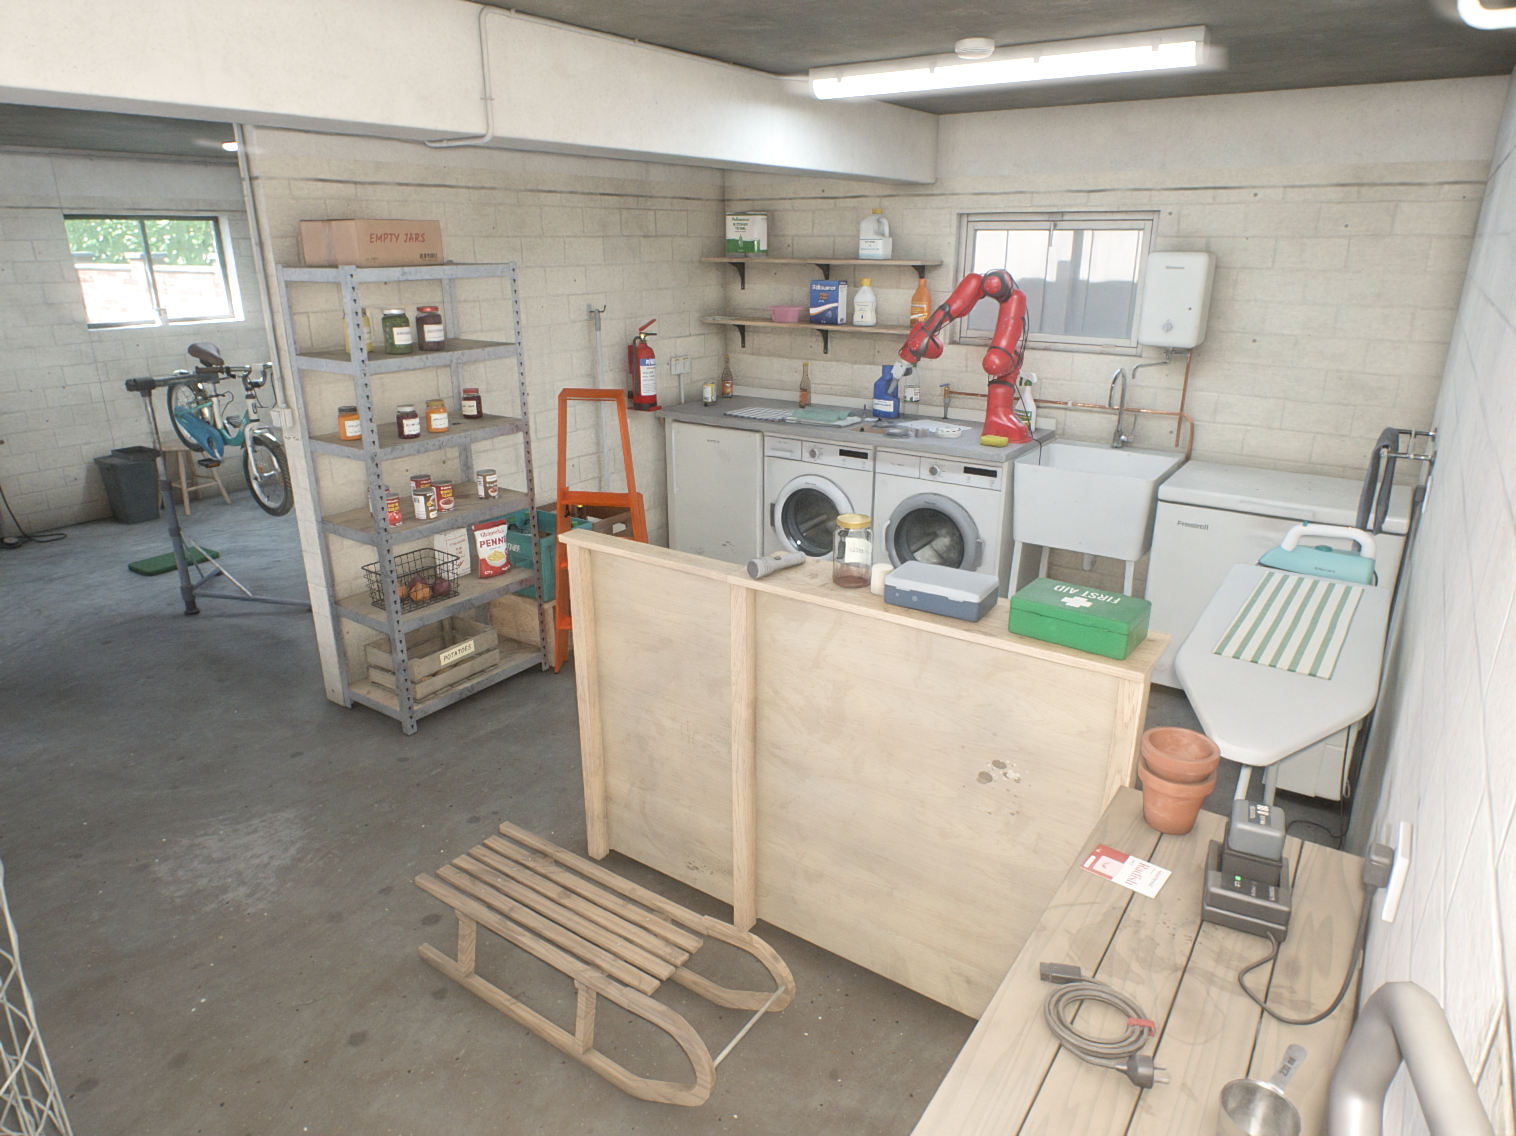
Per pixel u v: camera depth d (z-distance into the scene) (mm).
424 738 3459
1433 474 2495
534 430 4233
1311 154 3523
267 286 3202
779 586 2106
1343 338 3623
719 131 3035
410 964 2378
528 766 3276
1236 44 2697
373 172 3374
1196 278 3678
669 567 2278
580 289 4302
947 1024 2196
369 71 2041
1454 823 763
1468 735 796
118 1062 2088
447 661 3595
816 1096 2011
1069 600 1814
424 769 3257
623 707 2597
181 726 3541
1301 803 3053
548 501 4385
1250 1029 1173
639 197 4503
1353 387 3648
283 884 2673
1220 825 1585
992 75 2790
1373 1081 492
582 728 2655
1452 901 686
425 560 3877
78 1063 2084
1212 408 3956
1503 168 2313
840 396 4952
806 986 2309
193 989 2295
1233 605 2322
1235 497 3433
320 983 2316
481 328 3891
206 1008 2238
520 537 3897
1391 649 2678
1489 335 1575
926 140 4208
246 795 3102
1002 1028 1177
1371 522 3206
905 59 2912
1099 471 4170
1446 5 2226
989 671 1919
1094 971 1270
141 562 5254
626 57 2646
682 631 2387
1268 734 1717
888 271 4617
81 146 5518
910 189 4442
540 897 2280
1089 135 3940
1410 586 2392
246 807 3036
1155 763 1524
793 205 4814
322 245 3082
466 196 3712
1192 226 3814
